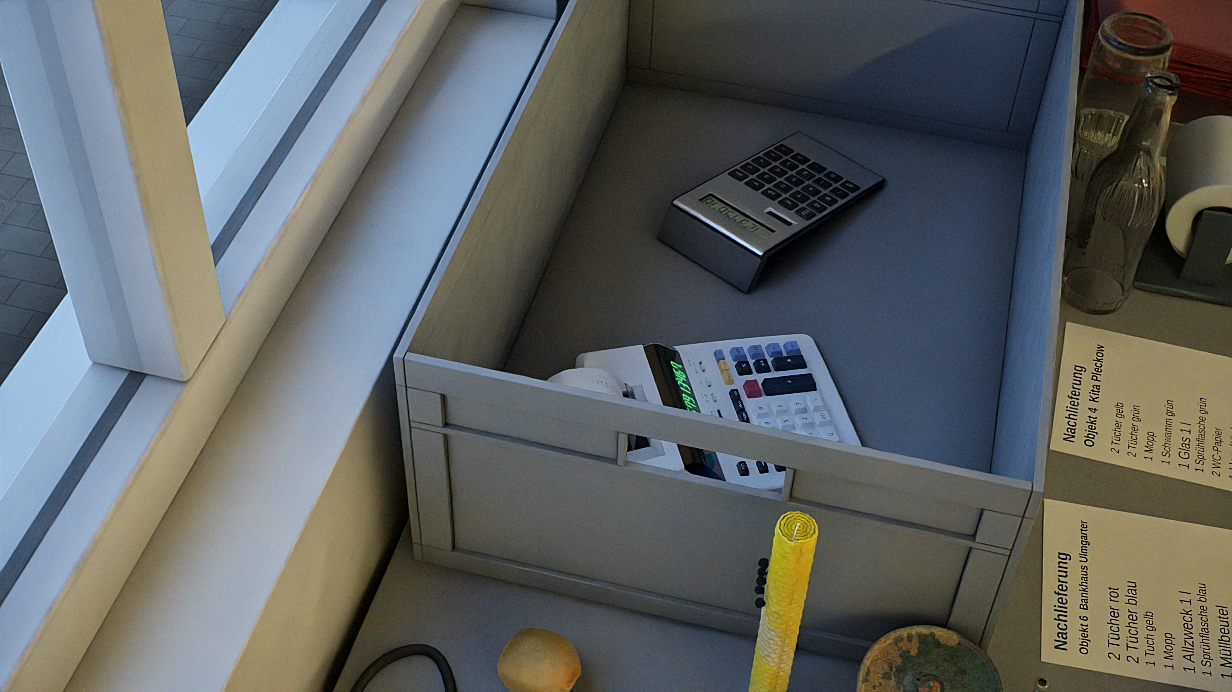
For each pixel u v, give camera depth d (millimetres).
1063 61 1282
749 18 1448
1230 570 1156
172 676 897
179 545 962
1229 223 1311
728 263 1331
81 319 952
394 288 1124
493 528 1087
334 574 1054
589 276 1337
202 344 979
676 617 1099
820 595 1047
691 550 1048
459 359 1118
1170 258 1383
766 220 1349
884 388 1256
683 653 1095
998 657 1099
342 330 1094
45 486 914
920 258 1364
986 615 1012
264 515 980
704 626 1111
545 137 1243
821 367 1257
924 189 1429
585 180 1424
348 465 1037
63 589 866
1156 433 1248
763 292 1329
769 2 1431
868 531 990
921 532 971
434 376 984
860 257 1363
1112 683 1087
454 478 1059
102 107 823
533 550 1093
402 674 1076
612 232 1376
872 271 1351
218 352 1006
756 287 1333
